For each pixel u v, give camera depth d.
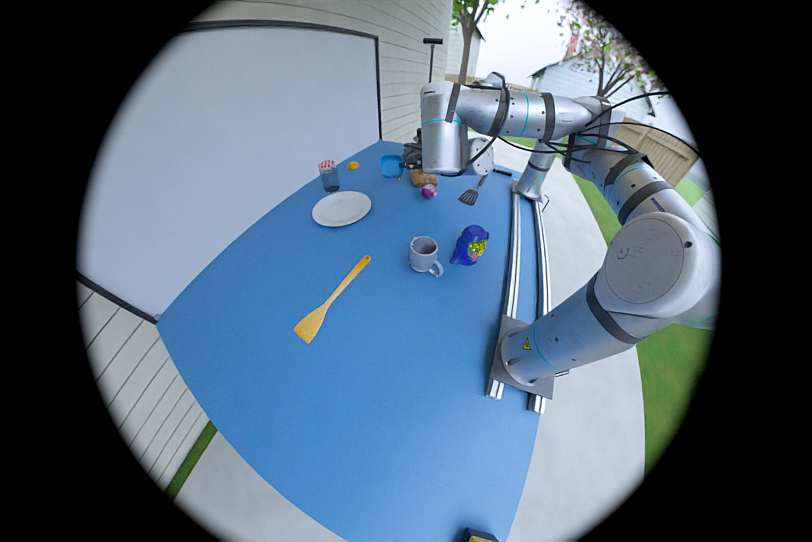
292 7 0.457
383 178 1.014
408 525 0.228
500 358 0.414
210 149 0.486
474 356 0.454
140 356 0.454
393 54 1.185
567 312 0.251
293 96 0.674
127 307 0.352
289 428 0.339
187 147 0.412
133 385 0.418
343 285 0.571
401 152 1.283
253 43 0.404
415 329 0.502
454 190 0.945
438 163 0.393
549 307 0.501
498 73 0.672
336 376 0.423
